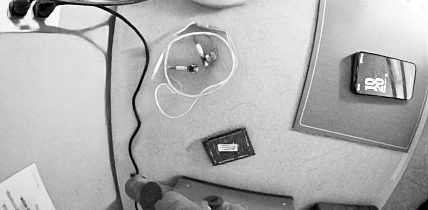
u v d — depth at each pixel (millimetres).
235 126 300
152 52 304
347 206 289
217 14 266
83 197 310
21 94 162
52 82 217
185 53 293
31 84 177
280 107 282
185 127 327
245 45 270
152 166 370
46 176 215
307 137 284
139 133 354
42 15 153
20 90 159
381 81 219
